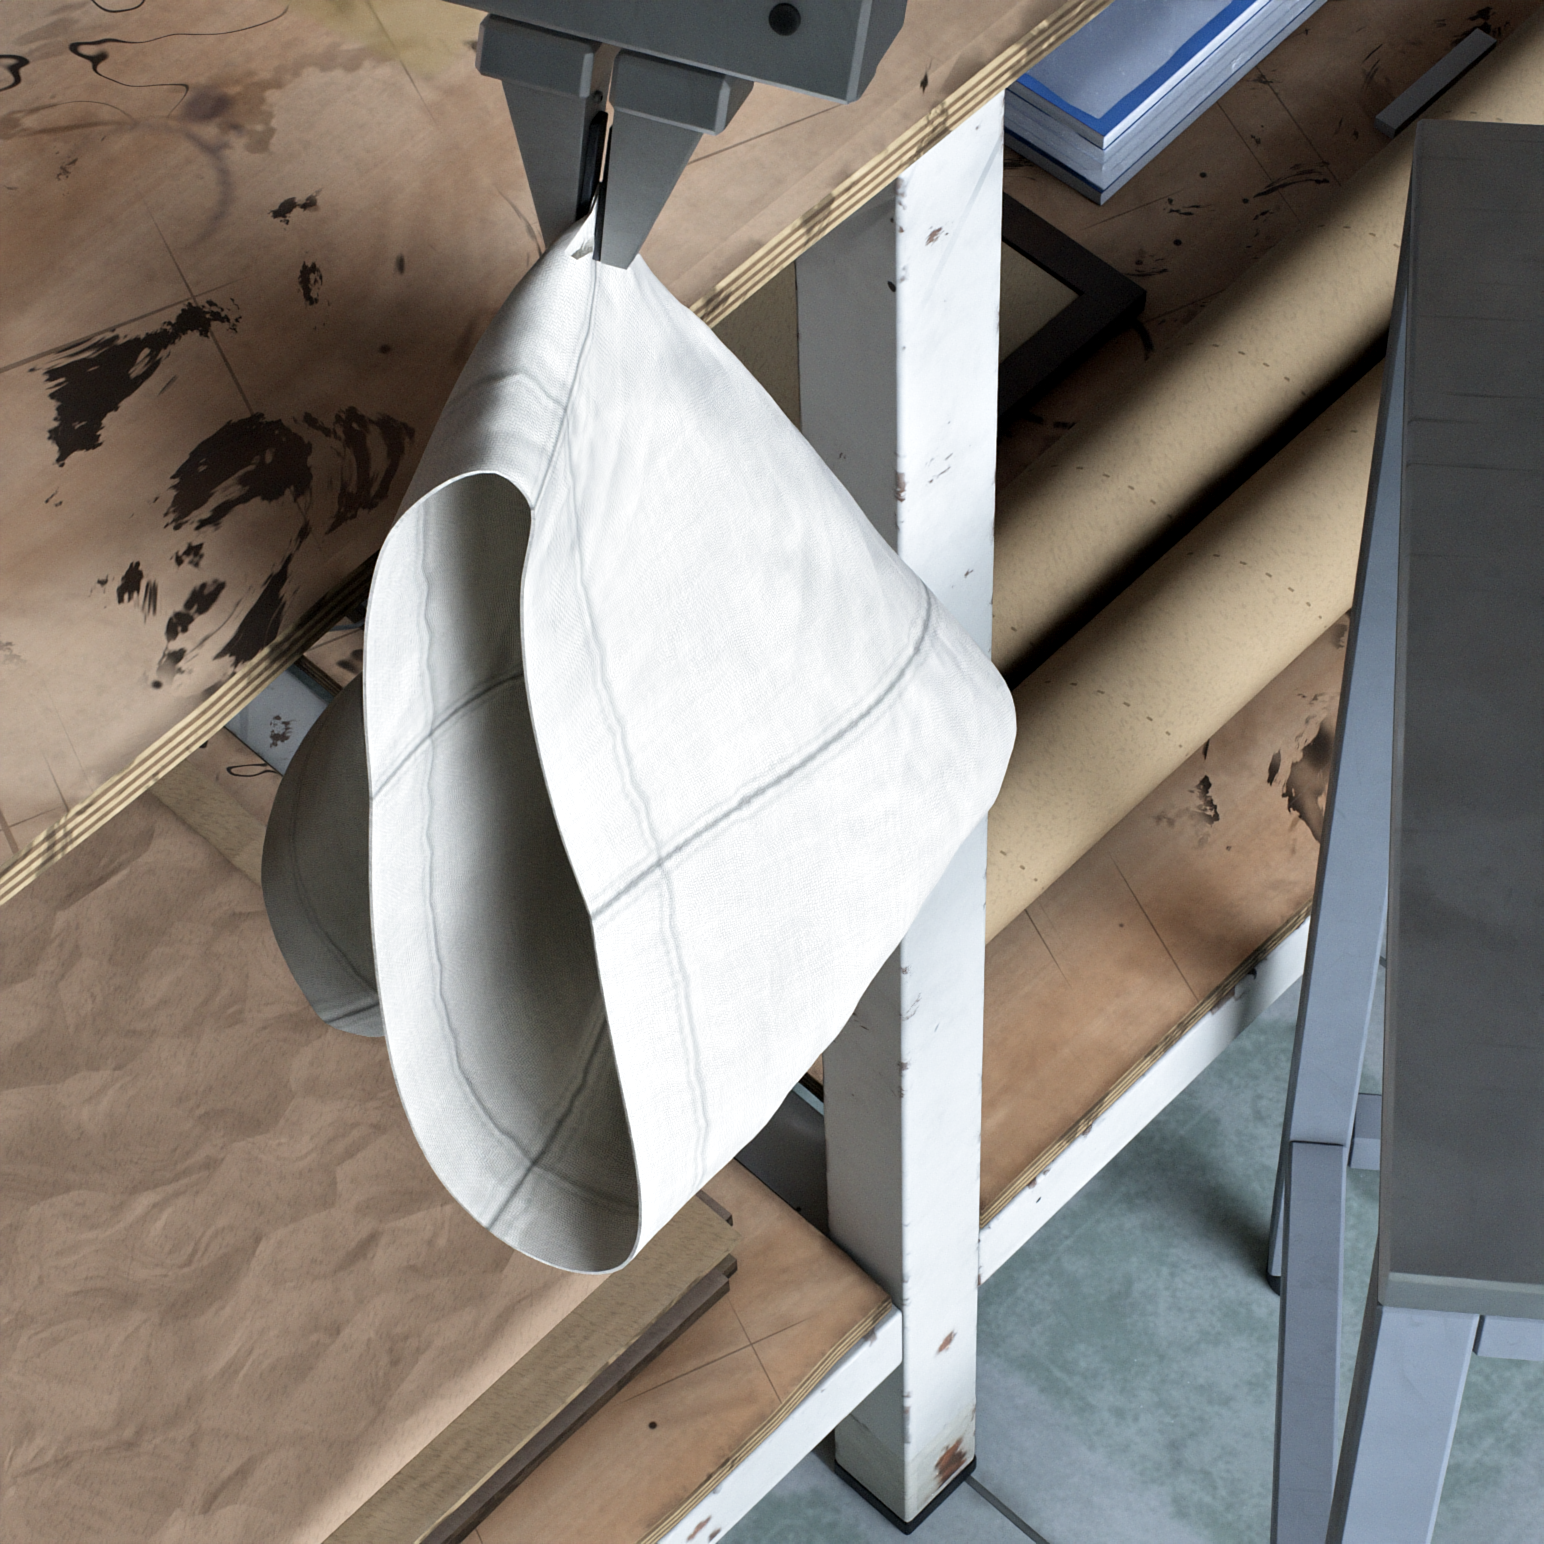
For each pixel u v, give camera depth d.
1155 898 1.687
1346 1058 1.653
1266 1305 1.812
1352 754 1.494
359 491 0.982
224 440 0.992
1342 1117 1.688
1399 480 1.373
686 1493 1.553
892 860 1.038
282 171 1.037
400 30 1.061
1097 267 1.850
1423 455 1.206
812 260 1.169
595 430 0.908
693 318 0.954
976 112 1.121
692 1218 1.578
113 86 1.054
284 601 0.966
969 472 1.239
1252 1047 1.882
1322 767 1.719
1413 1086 1.094
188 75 1.055
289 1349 1.552
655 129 0.868
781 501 0.987
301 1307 1.561
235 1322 1.559
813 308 1.185
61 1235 1.580
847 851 1.028
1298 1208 1.688
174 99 1.051
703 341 0.956
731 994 1.018
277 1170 1.593
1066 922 1.682
